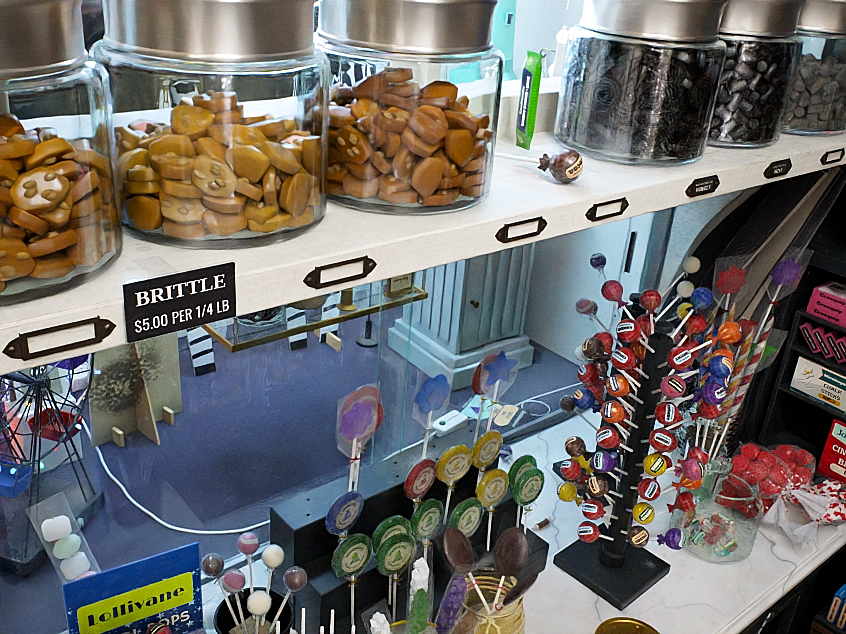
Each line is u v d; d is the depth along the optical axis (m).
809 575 1.431
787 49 0.937
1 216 0.463
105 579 0.973
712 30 0.836
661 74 0.836
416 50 0.621
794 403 1.679
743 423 1.658
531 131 0.885
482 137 0.696
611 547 1.331
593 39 0.892
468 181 0.692
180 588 1.037
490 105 0.912
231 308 0.545
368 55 1.797
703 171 0.870
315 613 1.133
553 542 1.412
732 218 1.422
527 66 0.864
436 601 1.196
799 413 1.719
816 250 1.468
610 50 0.859
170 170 0.551
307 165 0.603
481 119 0.715
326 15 0.644
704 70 0.874
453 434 1.359
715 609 1.300
